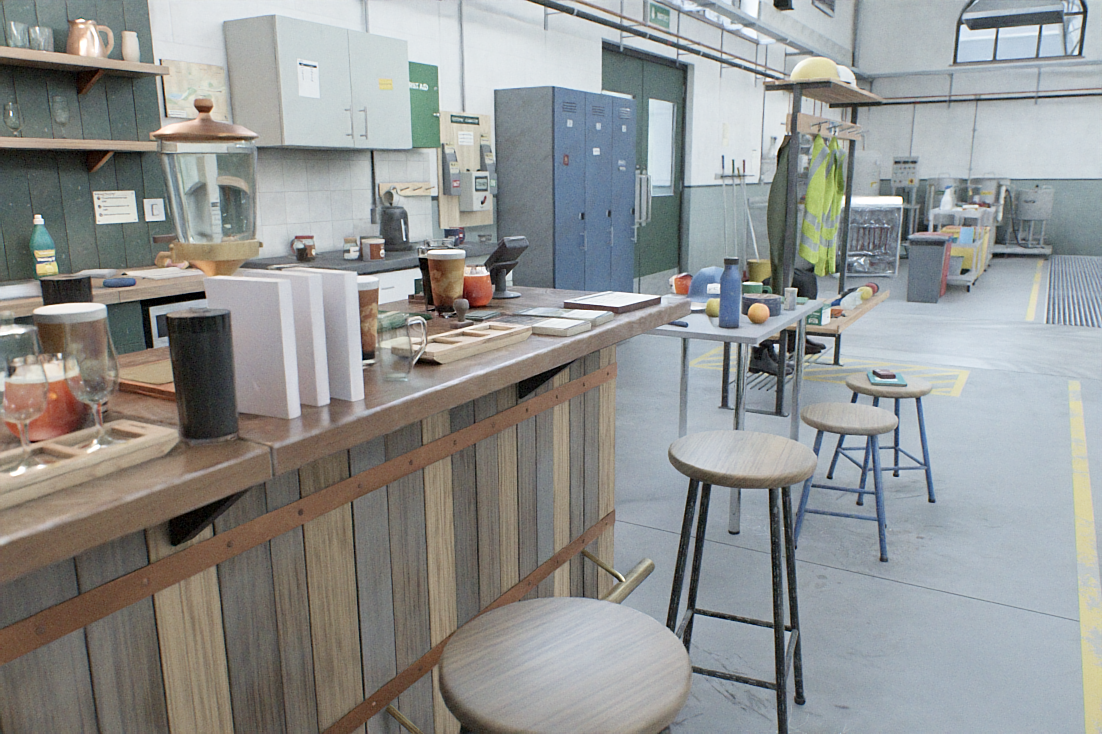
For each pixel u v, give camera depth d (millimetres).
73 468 910
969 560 2839
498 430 1867
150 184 3388
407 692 1690
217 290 1159
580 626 1141
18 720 1017
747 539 3012
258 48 3539
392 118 4126
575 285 5657
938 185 13051
